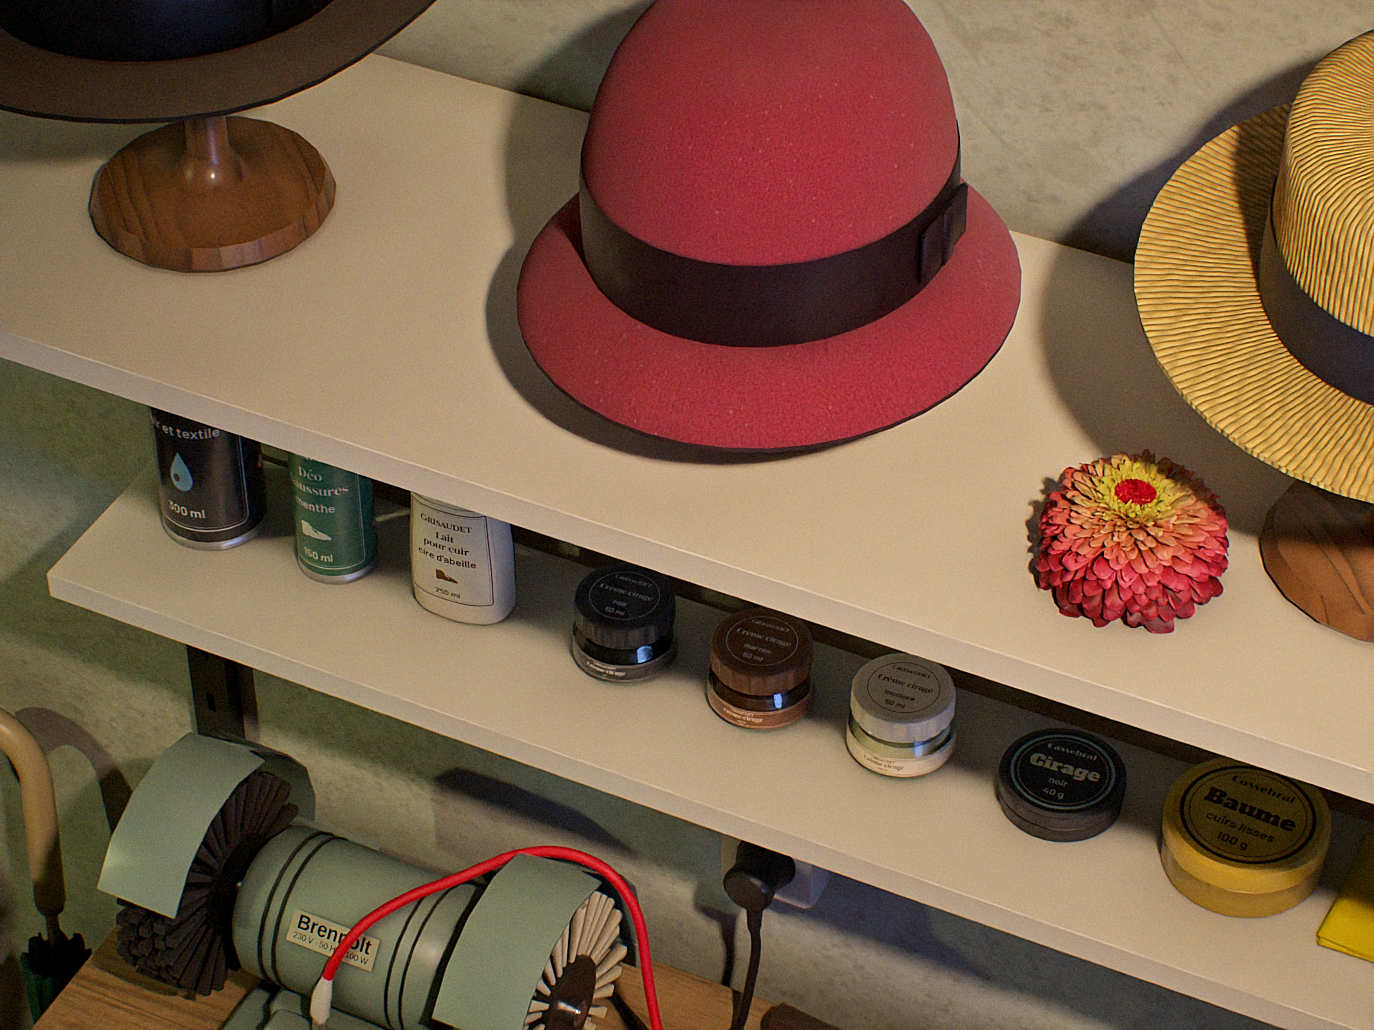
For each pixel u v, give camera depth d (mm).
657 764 1978
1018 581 1599
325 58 1653
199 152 1794
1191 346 1477
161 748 2444
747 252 1555
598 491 1648
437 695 2021
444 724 2016
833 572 1604
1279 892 1874
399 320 1749
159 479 2104
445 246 1797
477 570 2035
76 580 2098
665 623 2008
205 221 1786
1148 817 1944
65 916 2629
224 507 2098
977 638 1570
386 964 2097
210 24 1649
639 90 1569
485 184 1838
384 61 1928
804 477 1656
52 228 1810
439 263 1786
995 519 1632
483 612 2057
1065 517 1580
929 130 1586
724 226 1550
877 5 1596
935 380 1608
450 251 1793
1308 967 1859
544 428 1684
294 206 1798
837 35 1569
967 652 1572
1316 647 1564
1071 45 1739
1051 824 1919
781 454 1669
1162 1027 2145
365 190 1835
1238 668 1554
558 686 2027
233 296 1765
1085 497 1587
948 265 1640
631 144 1566
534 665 2040
